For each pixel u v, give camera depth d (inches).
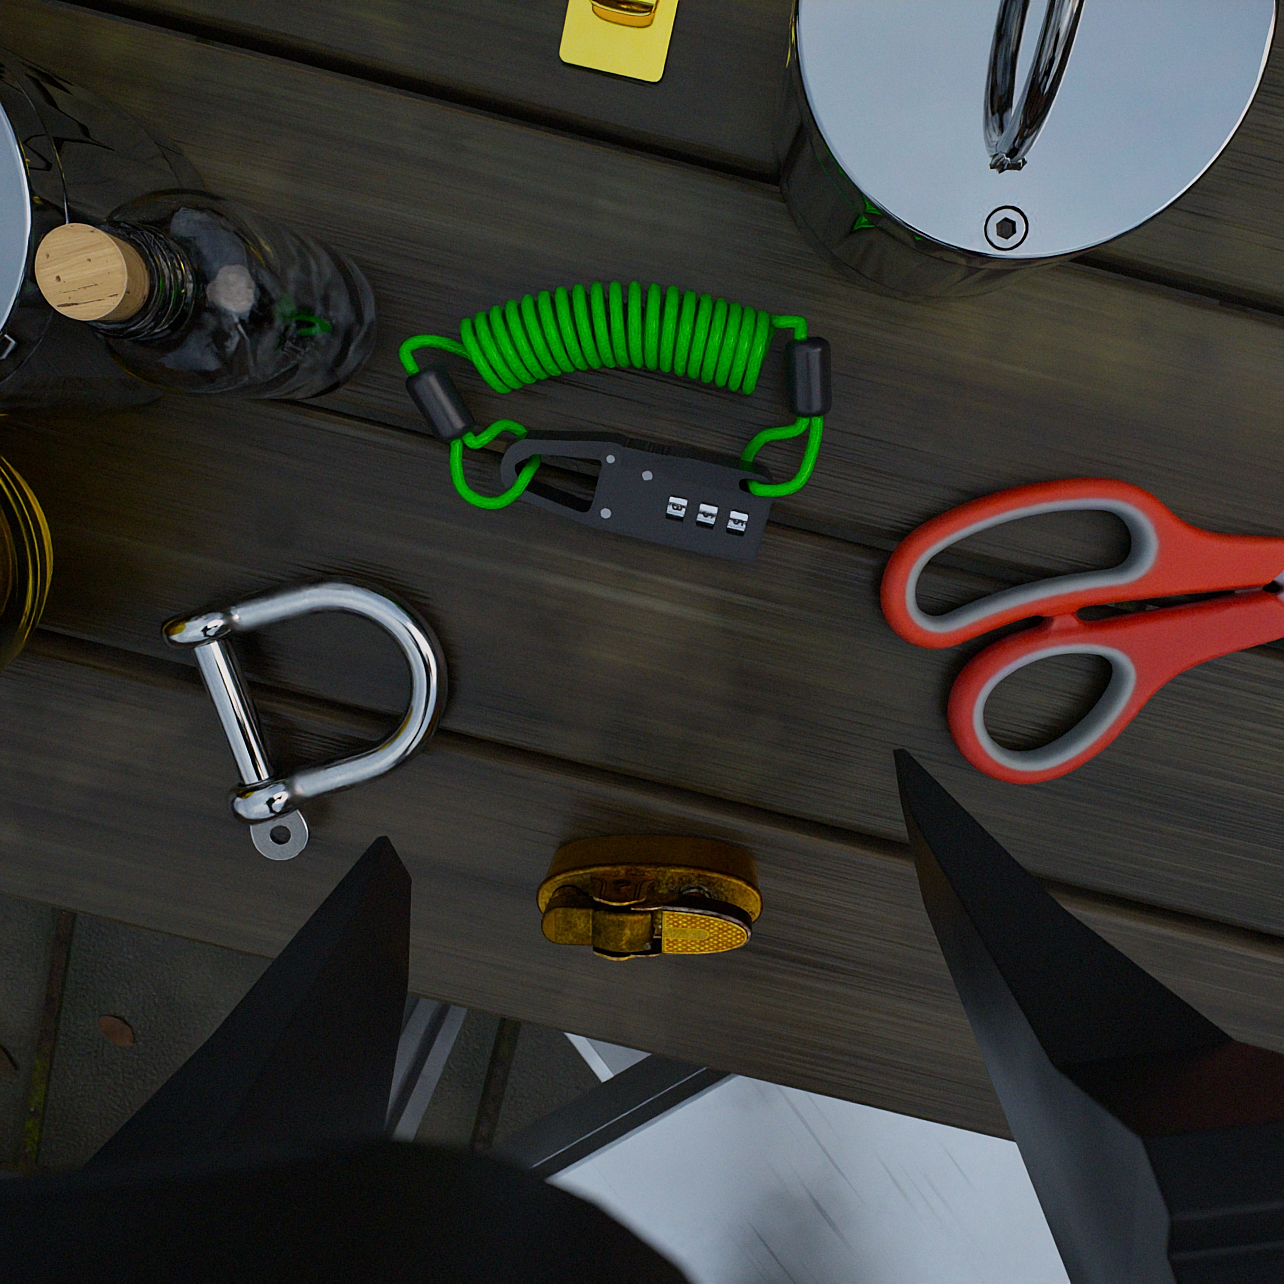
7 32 10.65
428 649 11.29
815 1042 12.42
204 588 11.65
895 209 7.66
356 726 11.93
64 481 11.48
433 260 10.93
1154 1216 3.32
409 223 10.87
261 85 10.66
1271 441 11.01
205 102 10.71
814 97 7.54
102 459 11.42
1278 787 11.69
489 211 10.82
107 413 10.96
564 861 11.47
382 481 11.37
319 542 11.52
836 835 12.25
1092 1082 3.87
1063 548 11.27
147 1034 45.27
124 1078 45.71
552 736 11.84
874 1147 16.78
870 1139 16.76
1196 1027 4.15
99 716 11.95
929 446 11.12
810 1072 12.50
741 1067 12.51
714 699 11.71
